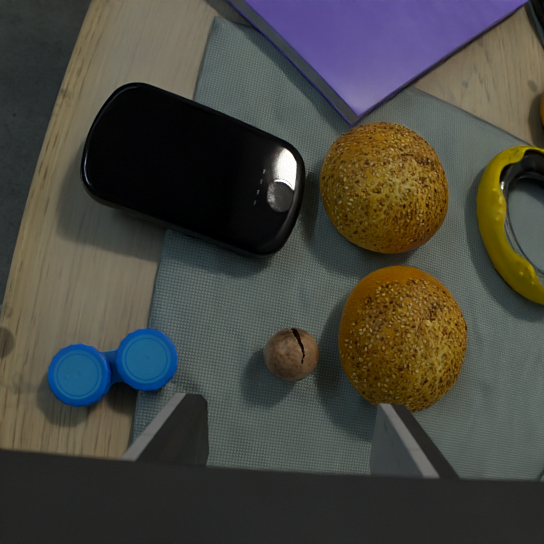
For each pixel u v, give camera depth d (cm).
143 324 20.2
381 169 18.9
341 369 22.3
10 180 91.0
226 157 19.1
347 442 22.5
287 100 21.4
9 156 90.7
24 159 91.6
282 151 20.0
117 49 19.4
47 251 19.0
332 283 22.2
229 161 19.1
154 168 18.1
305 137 21.7
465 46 24.8
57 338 19.2
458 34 23.0
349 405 22.5
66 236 19.2
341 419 22.4
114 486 5.1
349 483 5.2
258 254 19.9
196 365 20.5
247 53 20.9
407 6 22.1
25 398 18.9
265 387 21.4
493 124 25.2
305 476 5.4
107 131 17.4
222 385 20.8
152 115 18.0
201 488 5.1
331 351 22.2
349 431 22.5
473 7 23.4
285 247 21.5
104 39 19.3
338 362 22.3
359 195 19.4
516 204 25.3
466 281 24.2
